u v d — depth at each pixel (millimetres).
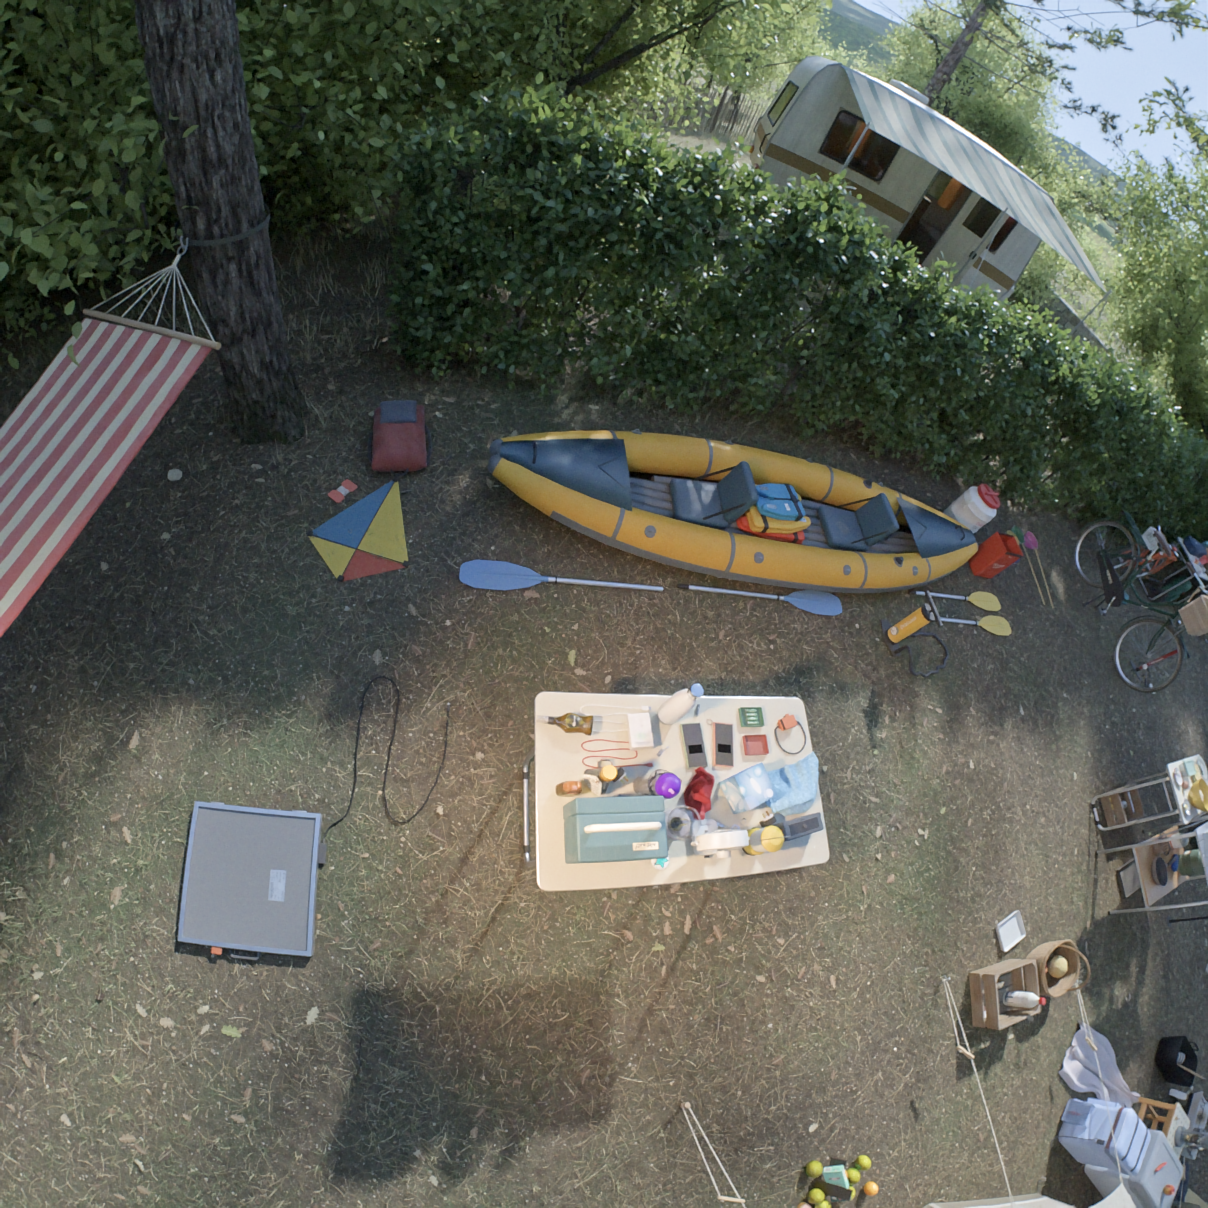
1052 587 3974
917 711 2853
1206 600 2951
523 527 2760
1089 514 4542
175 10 864
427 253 2414
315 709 2074
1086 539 4714
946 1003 2037
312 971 1604
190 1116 1203
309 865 1760
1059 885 2518
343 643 2237
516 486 2548
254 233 1730
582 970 1844
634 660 2557
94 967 1343
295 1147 1268
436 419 2992
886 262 2428
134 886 1536
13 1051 1064
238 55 1151
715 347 3255
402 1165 1333
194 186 1401
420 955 1738
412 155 1859
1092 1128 1582
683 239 2306
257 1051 1405
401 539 2548
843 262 2474
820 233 2296
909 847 2421
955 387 3213
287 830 1796
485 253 2301
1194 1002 2277
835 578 2887
